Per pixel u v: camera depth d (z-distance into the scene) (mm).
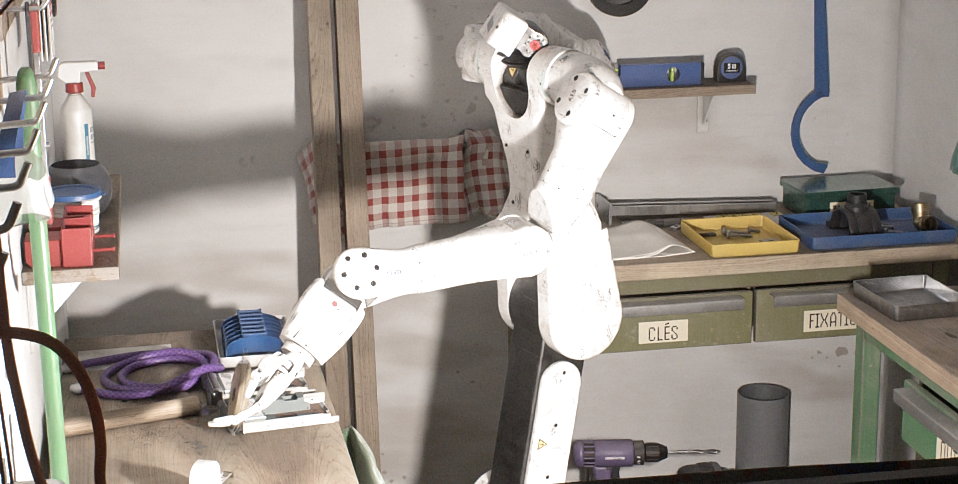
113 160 3997
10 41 2812
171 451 2911
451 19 4065
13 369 1310
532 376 3246
